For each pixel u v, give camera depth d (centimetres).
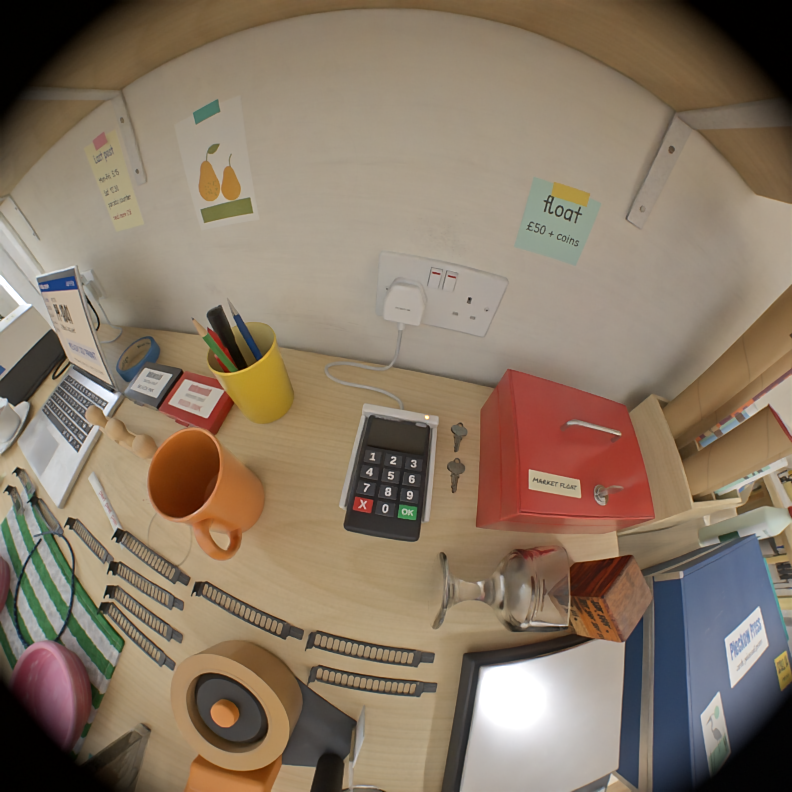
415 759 7.6
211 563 17.3
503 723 8.5
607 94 6.3
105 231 17.9
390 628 16.9
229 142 13.1
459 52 7.0
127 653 7.6
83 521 13.5
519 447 20.1
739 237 8.3
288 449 26.4
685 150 6.3
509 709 9.4
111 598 10.2
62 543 10.4
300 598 17.5
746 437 10.7
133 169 11.8
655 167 8.9
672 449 21.3
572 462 19.7
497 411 26.4
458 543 22.6
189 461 18.2
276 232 22.6
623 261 18.0
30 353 17.2
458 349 33.7
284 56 7.0
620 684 8.7
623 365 29.0
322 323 33.4
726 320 15.8
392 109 11.9
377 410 27.5
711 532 26.1
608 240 16.9
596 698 8.4
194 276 27.6
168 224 20.0
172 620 12.1
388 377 34.4
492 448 25.3
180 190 16.4
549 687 10.3
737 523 20.1
